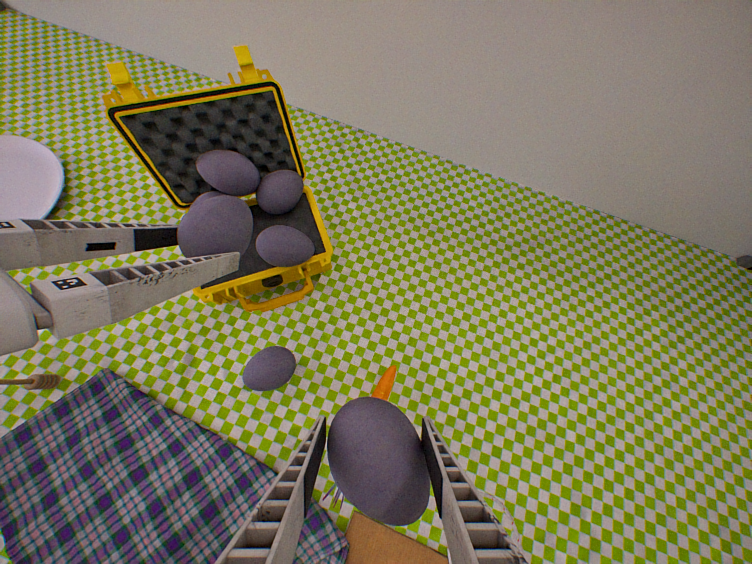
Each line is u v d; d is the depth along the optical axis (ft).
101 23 1.936
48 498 1.068
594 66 1.188
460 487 0.375
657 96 1.201
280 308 1.421
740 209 1.492
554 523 1.168
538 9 1.097
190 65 1.981
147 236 0.755
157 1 1.643
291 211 1.397
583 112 1.355
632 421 1.345
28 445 1.127
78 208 1.546
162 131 1.084
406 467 0.485
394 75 1.526
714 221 1.603
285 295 1.399
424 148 1.885
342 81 1.668
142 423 1.179
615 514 1.196
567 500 1.202
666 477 1.265
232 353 1.323
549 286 1.588
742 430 1.369
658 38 1.049
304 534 1.069
